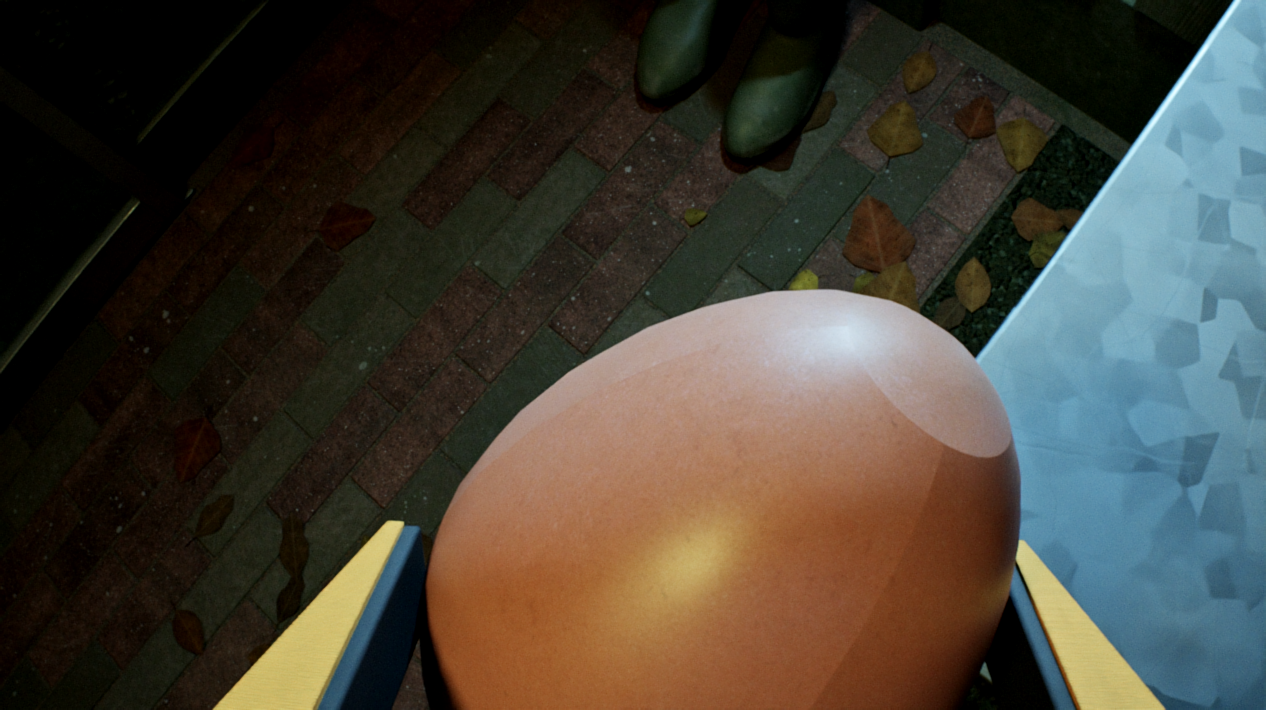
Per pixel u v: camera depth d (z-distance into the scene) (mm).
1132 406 242
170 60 1316
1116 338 247
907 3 1232
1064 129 1198
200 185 1405
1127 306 249
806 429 83
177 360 1329
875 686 83
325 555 1218
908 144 1224
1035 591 100
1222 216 250
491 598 93
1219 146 255
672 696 83
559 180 1297
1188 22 931
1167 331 245
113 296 1381
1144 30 999
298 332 1307
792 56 1185
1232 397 238
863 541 80
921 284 1177
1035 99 1218
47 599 1272
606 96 1319
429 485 1218
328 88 1403
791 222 1226
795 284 1202
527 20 1374
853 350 86
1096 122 1196
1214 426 237
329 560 1215
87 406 1337
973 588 85
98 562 1274
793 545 81
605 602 85
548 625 88
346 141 1375
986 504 84
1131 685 86
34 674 1246
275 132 1400
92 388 1343
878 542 80
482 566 95
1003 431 89
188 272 1364
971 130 1215
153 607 1240
